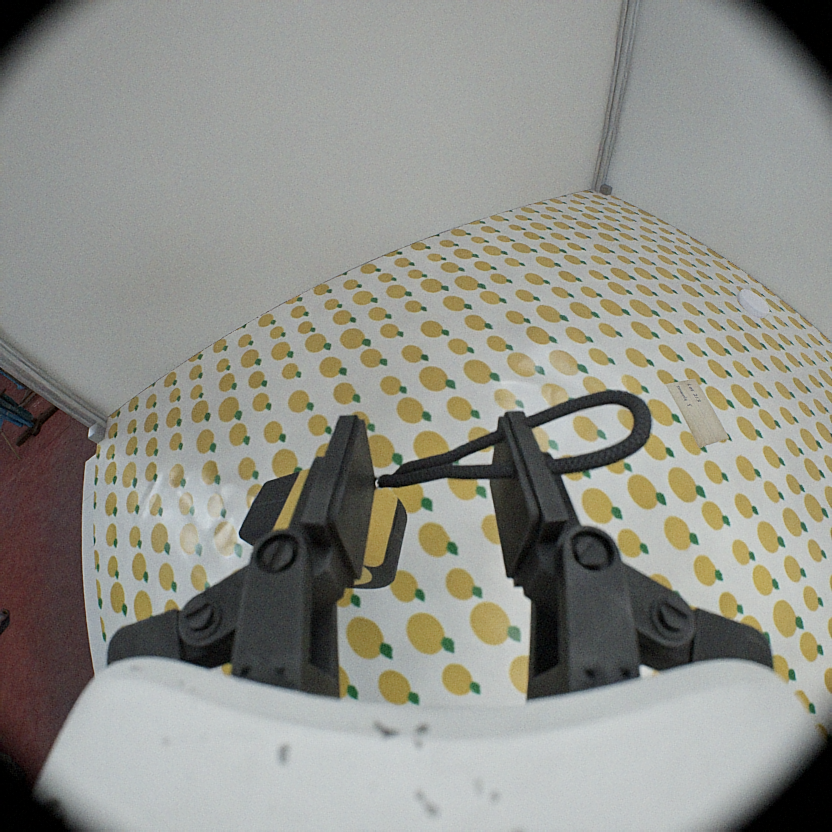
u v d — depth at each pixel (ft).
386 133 0.898
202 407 0.986
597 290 1.037
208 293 1.011
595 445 0.726
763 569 0.448
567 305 1.007
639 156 1.211
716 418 0.689
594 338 0.912
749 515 0.528
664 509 0.602
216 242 0.896
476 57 0.759
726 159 0.814
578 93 1.012
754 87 0.509
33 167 0.381
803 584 0.385
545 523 0.175
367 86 0.732
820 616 0.326
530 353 0.912
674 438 0.690
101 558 0.708
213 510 0.770
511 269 1.153
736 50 0.464
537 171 1.326
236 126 0.654
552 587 0.174
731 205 0.925
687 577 0.504
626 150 1.254
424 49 0.685
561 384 0.838
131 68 0.376
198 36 0.404
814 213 0.586
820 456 0.530
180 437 0.929
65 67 0.278
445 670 0.510
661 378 0.796
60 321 0.701
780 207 0.712
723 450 0.638
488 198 1.339
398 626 0.574
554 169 1.358
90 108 0.385
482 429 0.800
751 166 0.730
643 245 1.193
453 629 0.556
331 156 0.880
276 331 1.137
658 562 0.542
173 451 0.901
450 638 0.547
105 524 0.776
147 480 0.852
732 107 0.639
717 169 0.883
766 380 0.715
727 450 0.634
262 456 0.845
